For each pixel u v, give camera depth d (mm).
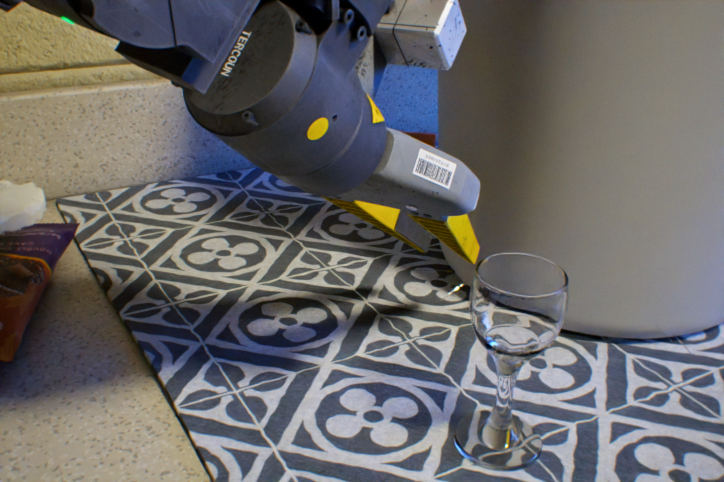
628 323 527
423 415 467
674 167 468
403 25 346
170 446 440
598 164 477
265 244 660
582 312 530
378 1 300
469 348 533
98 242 651
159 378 490
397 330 547
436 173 363
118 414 463
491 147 518
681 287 514
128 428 452
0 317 505
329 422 458
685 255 501
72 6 225
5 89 692
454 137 554
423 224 439
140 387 487
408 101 879
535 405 480
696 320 533
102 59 722
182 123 761
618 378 508
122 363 508
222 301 574
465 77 521
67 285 594
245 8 254
